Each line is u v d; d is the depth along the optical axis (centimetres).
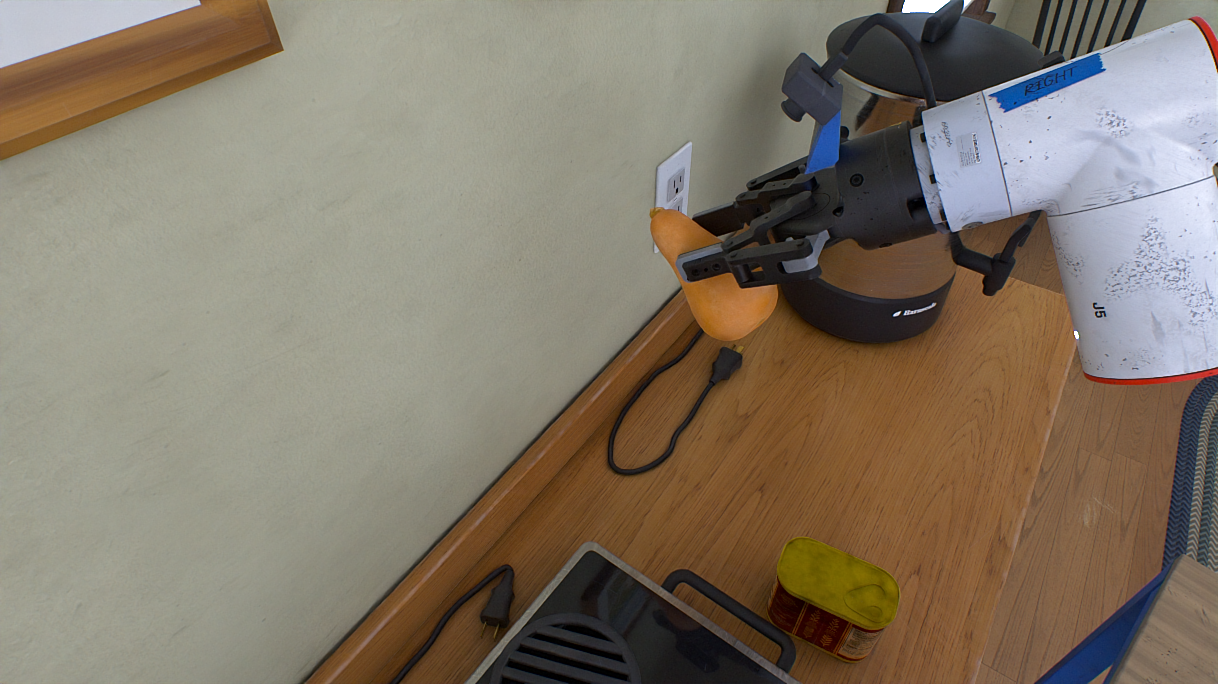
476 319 57.2
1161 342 37.2
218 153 33.9
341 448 49.7
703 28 69.6
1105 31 256.4
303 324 42.4
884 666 62.3
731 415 83.5
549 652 58.0
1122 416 197.5
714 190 89.1
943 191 40.7
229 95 33.2
